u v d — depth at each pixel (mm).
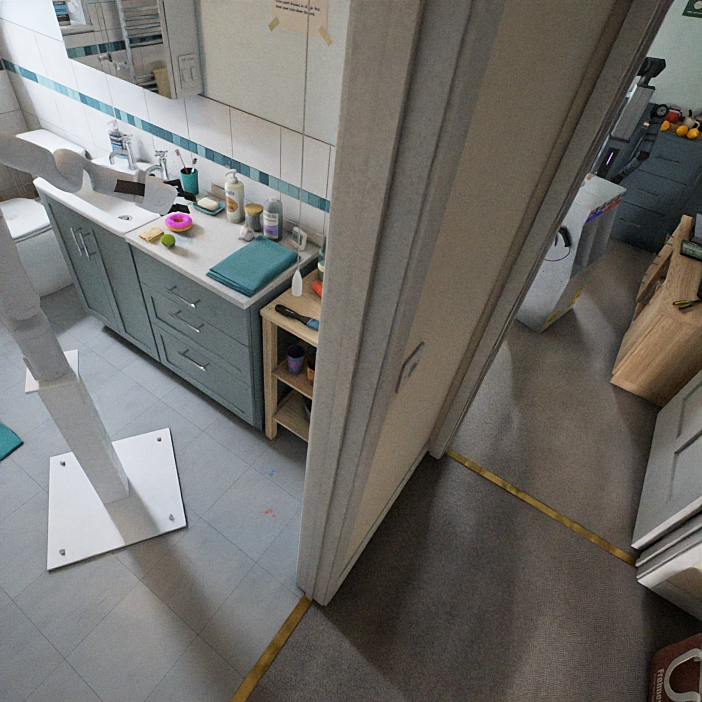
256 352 1787
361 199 587
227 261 1666
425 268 639
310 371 1732
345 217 619
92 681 1472
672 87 3466
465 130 509
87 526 1793
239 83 1644
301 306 1644
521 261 1396
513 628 1706
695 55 3302
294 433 2206
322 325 785
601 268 3543
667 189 3467
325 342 797
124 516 1835
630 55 994
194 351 2003
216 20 1553
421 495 2046
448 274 845
